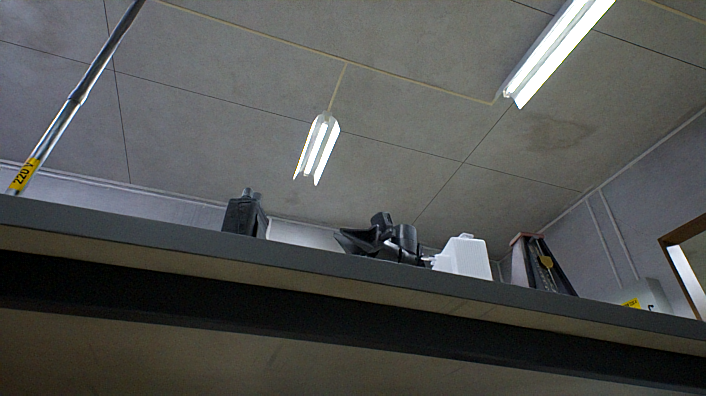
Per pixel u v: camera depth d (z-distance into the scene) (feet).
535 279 2.332
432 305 1.449
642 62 8.344
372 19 7.656
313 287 1.348
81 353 1.897
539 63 8.144
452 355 1.449
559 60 7.769
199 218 11.729
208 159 10.741
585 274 10.977
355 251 3.070
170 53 8.305
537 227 12.983
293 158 10.658
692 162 9.037
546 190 11.563
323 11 7.552
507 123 9.620
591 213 11.129
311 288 1.354
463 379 2.196
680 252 9.203
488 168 10.864
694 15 7.593
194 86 8.921
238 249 1.221
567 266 11.601
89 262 1.213
